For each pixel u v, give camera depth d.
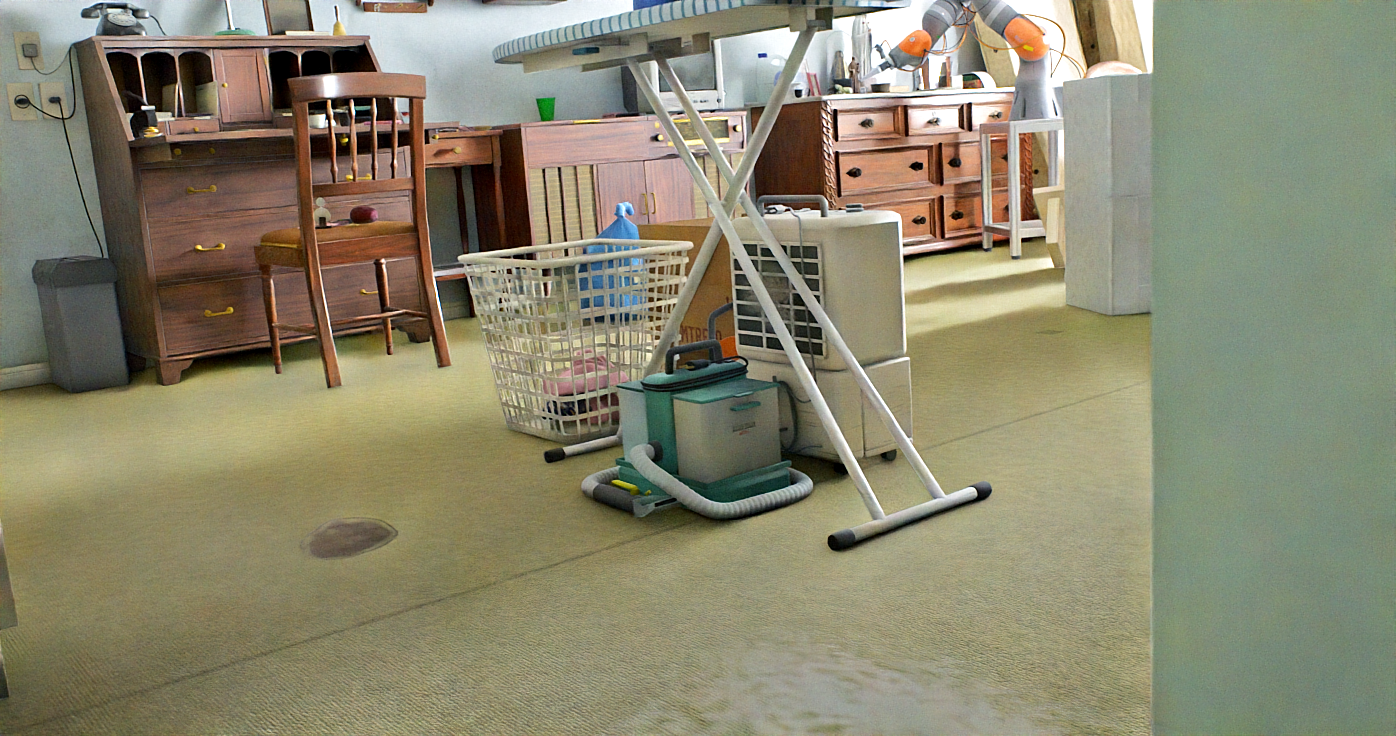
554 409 2.823
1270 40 0.733
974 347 3.576
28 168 4.002
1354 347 0.724
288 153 4.045
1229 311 0.781
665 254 2.894
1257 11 0.736
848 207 2.358
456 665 1.585
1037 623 1.591
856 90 5.986
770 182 5.843
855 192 5.666
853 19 6.260
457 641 1.663
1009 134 5.649
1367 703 0.753
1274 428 0.771
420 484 2.484
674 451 2.198
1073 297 4.230
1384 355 0.711
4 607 1.569
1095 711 1.346
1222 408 0.796
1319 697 0.777
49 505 2.519
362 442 2.895
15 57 3.947
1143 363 3.184
